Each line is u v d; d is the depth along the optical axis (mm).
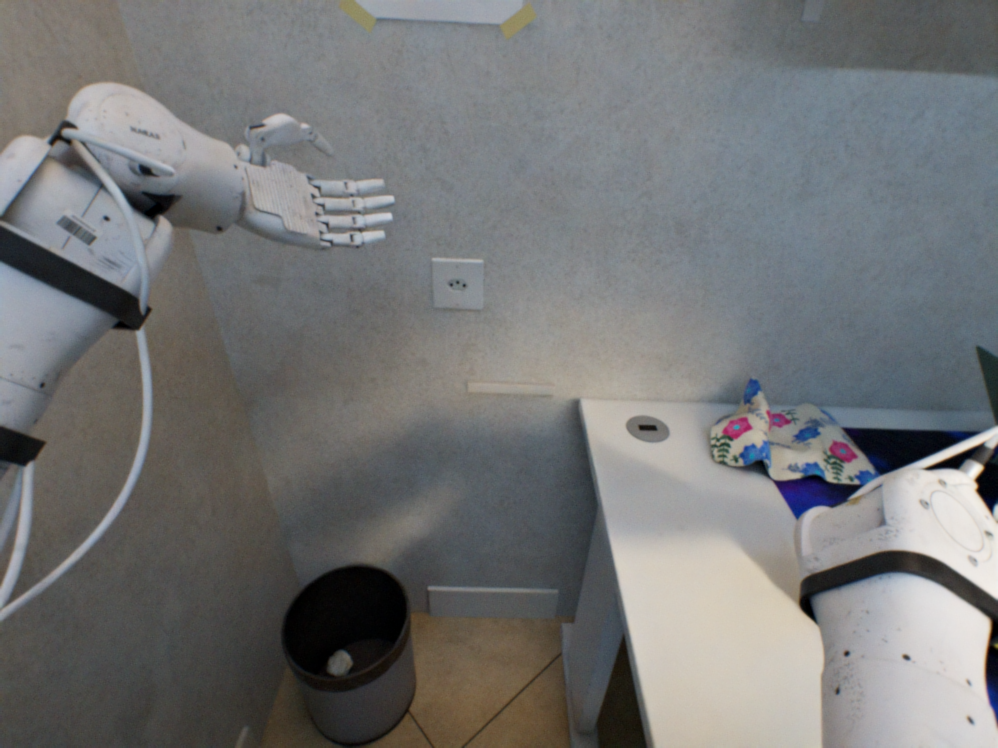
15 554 312
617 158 732
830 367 935
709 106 695
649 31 648
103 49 611
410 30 646
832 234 795
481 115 701
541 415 995
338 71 671
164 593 760
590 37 651
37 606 546
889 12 637
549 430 1017
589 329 889
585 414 923
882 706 266
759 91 685
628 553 670
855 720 270
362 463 1066
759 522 725
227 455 928
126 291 344
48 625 561
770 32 649
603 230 791
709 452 849
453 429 1015
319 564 1255
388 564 1256
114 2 626
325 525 1175
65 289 319
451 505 1138
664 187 755
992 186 756
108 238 340
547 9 635
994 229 792
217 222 438
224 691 945
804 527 396
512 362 926
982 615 298
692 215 778
